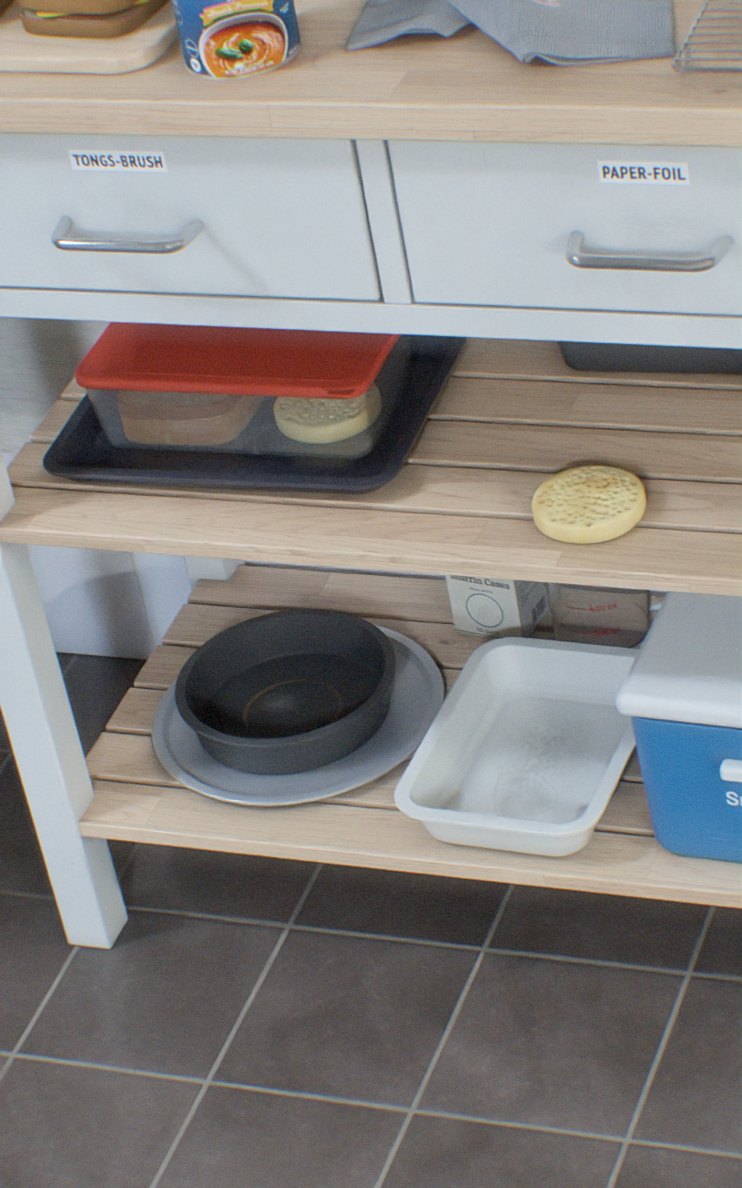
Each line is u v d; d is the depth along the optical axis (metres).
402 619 2.889
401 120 2.126
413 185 2.182
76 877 2.742
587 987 2.649
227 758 2.717
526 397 2.559
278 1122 2.573
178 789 2.721
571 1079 2.560
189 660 2.795
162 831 2.676
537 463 2.474
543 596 2.838
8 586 2.553
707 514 2.376
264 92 2.168
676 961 2.658
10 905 2.862
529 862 2.565
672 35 2.134
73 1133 2.600
